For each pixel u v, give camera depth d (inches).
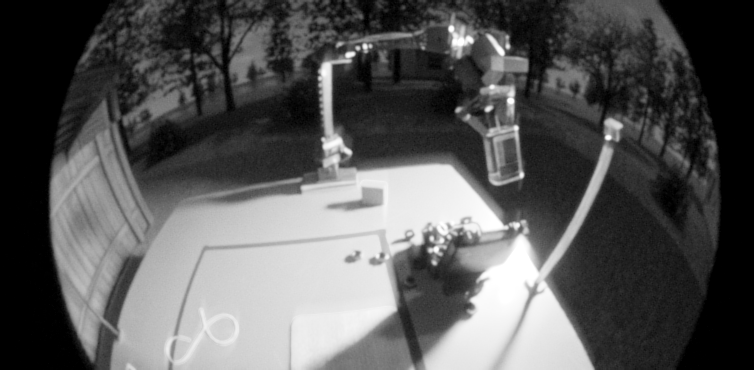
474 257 17.09
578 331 33.27
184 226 28.27
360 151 118.44
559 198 84.23
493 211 74.32
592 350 26.70
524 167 109.68
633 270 40.95
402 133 145.17
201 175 103.58
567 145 152.52
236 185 95.75
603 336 28.18
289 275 22.76
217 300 18.35
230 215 31.46
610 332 27.85
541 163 116.42
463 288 21.39
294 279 22.36
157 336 11.13
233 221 30.21
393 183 39.16
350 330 17.68
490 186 88.21
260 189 38.17
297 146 132.94
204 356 12.23
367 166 105.71
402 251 26.18
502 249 16.99
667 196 64.22
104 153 27.82
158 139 140.94
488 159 16.32
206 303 17.61
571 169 112.99
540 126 201.44
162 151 149.18
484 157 115.70
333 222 30.60
